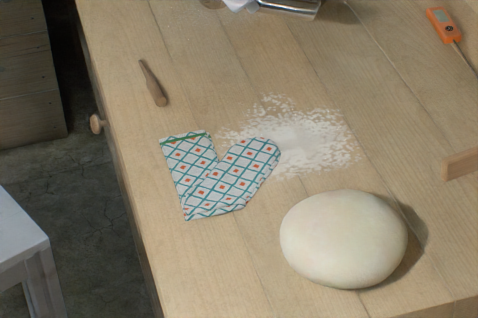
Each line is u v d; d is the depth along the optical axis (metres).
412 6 1.659
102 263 2.422
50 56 2.642
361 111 1.426
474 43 1.561
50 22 3.180
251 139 1.374
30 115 2.746
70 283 2.373
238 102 1.454
